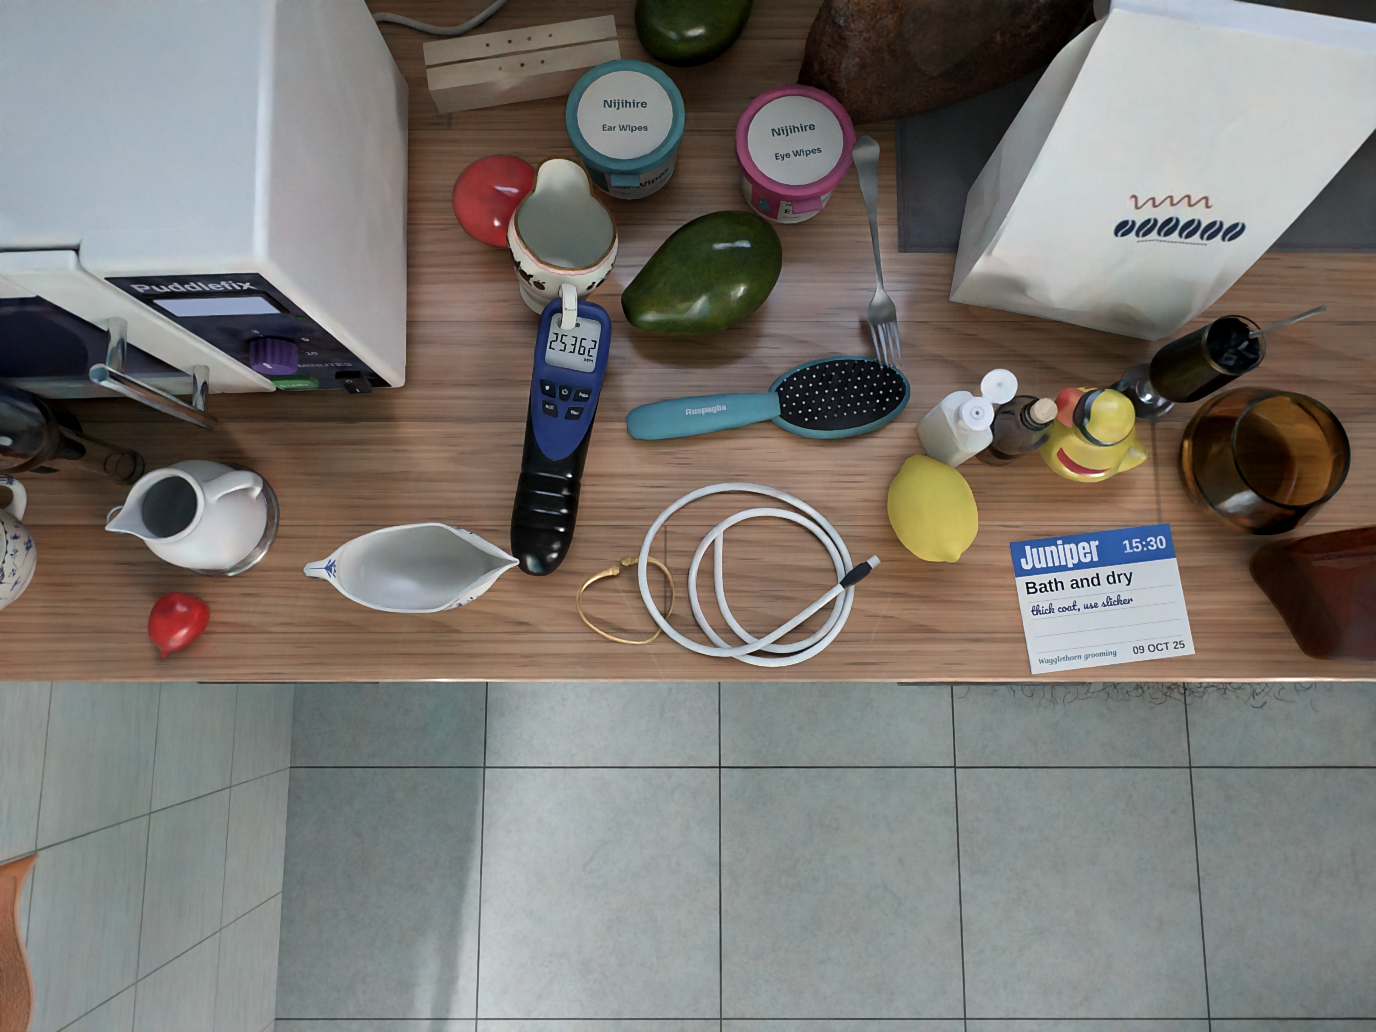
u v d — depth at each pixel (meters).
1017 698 1.542
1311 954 1.484
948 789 1.520
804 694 1.542
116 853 1.062
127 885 1.083
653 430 0.666
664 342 0.696
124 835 1.077
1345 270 0.705
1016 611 0.668
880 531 0.676
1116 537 0.674
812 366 0.678
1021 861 1.504
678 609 0.667
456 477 0.681
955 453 0.625
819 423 0.672
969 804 1.517
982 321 0.699
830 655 0.663
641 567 0.659
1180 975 1.479
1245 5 0.458
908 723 1.536
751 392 0.691
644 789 1.520
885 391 0.675
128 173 0.454
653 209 0.712
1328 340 0.697
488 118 0.722
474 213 0.649
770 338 0.697
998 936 1.488
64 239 0.451
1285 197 0.531
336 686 1.543
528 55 0.695
